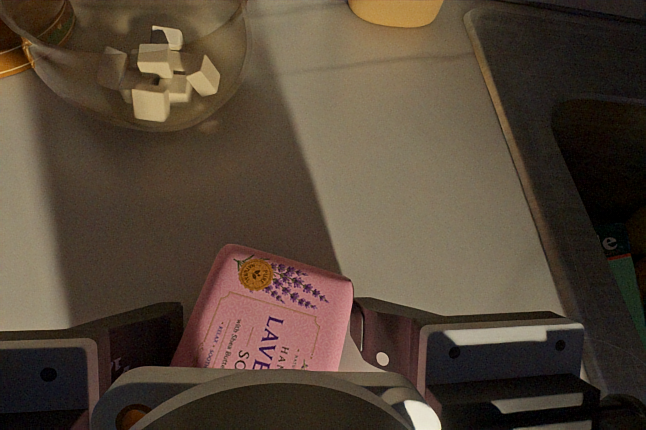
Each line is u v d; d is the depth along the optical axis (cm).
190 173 18.5
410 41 26.9
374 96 23.4
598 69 28.8
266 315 12.6
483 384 8.0
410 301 17.1
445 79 25.4
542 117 24.7
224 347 11.9
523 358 8.3
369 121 22.2
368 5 25.9
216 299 12.6
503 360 8.2
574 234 20.2
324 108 22.2
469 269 18.4
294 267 13.6
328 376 5.1
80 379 6.7
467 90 25.2
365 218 18.9
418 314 12.4
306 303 13.0
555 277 18.9
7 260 15.1
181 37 20.3
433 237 18.9
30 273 15.0
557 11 32.8
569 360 8.5
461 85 25.4
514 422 7.4
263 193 18.6
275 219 18.0
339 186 19.6
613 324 17.8
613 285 19.0
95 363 7.0
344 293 13.6
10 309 14.3
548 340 8.4
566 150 32.5
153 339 11.7
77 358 6.7
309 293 13.2
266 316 12.6
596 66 28.9
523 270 18.8
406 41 26.8
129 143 18.9
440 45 27.3
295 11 26.5
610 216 43.9
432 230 19.1
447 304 17.3
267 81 22.6
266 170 19.3
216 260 13.5
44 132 18.4
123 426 5.2
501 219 20.2
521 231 20.0
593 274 19.1
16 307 14.3
